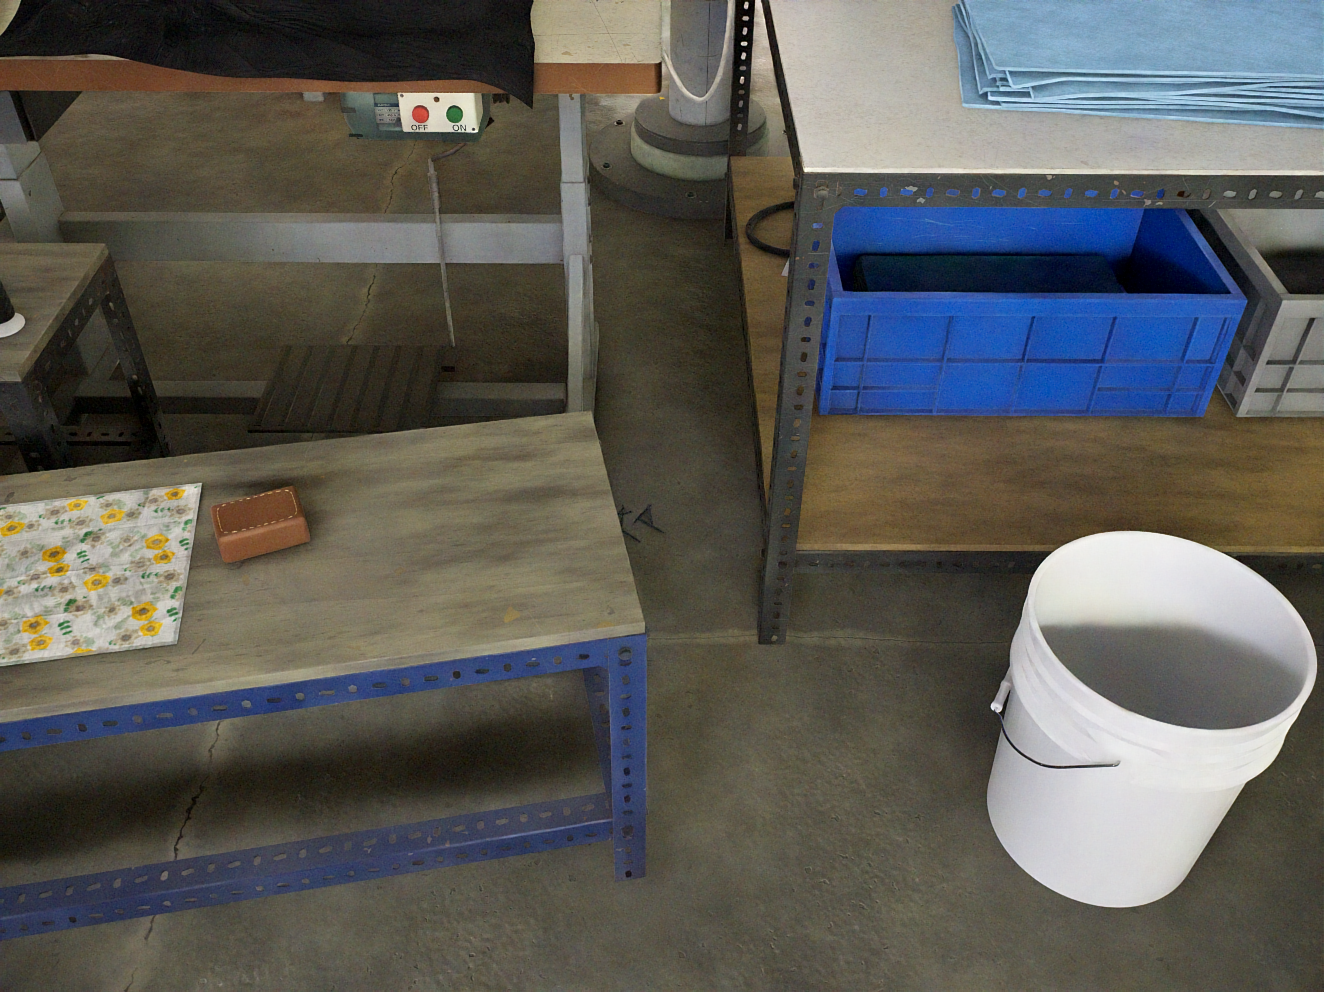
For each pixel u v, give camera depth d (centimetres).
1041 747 137.3
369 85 153.5
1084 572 146.5
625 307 249.5
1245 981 140.1
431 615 120.5
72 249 171.0
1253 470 179.3
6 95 155.6
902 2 169.0
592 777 161.1
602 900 147.4
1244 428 187.1
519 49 150.8
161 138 309.1
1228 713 146.9
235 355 235.4
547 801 142.9
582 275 204.4
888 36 159.1
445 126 157.9
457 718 168.4
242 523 125.3
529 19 157.3
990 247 211.6
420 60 149.6
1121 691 159.2
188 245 211.4
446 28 156.7
